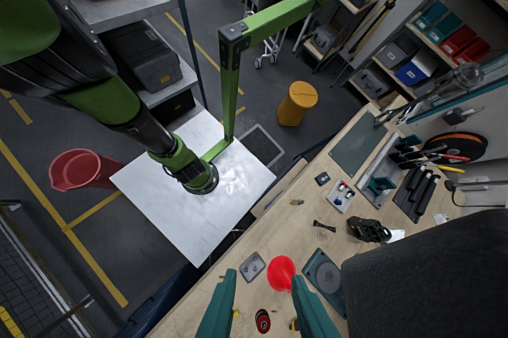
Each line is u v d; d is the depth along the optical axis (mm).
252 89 1727
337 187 570
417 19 1265
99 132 1280
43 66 84
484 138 644
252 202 604
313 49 1827
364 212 568
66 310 871
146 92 896
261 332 383
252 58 1854
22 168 1109
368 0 1358
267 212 495
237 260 440
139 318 723
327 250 501
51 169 898
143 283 1073
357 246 526
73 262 1028
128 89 145
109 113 137
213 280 415
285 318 425
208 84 1626
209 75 1660
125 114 147
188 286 891
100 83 120
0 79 80
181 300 406
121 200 1181
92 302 995
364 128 682
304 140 1684
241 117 1599
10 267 962
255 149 1527
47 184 1114
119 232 1124
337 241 516
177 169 312
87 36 91
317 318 83
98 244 1081
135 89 887
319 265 455
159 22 1715
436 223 619
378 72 1761
